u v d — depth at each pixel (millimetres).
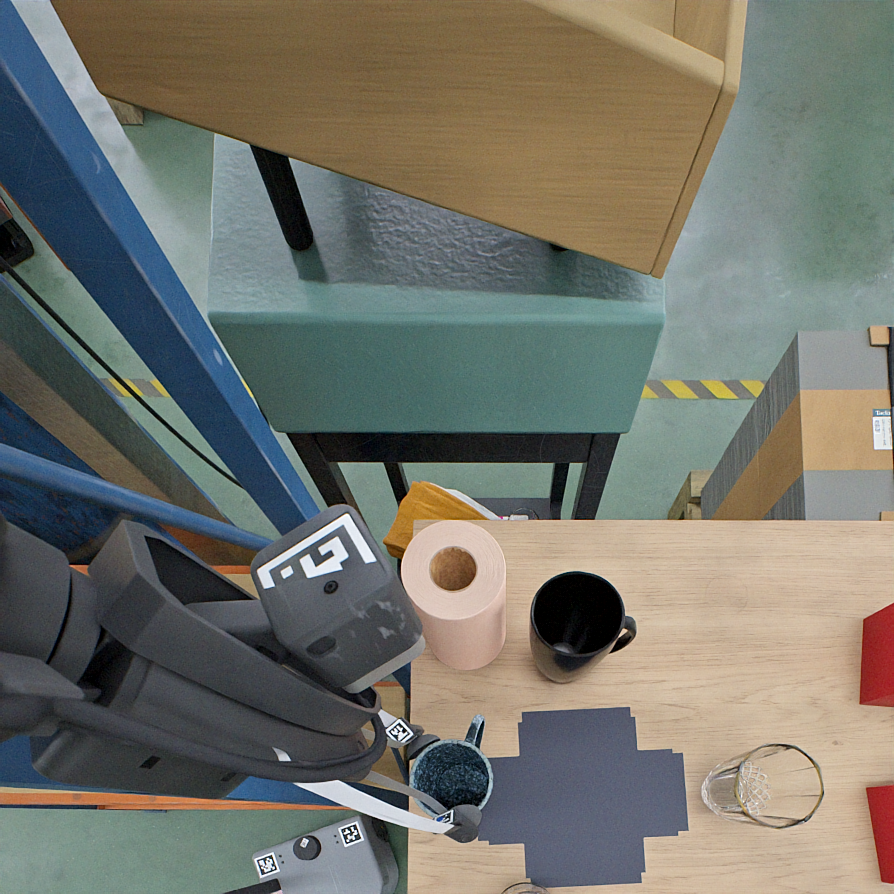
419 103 225
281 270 320
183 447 1046
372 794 534
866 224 1077
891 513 585
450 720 383
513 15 198
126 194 186
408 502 812
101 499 189
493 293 319
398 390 373
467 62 211
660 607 388
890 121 1092
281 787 317
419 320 321
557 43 205
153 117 1093
